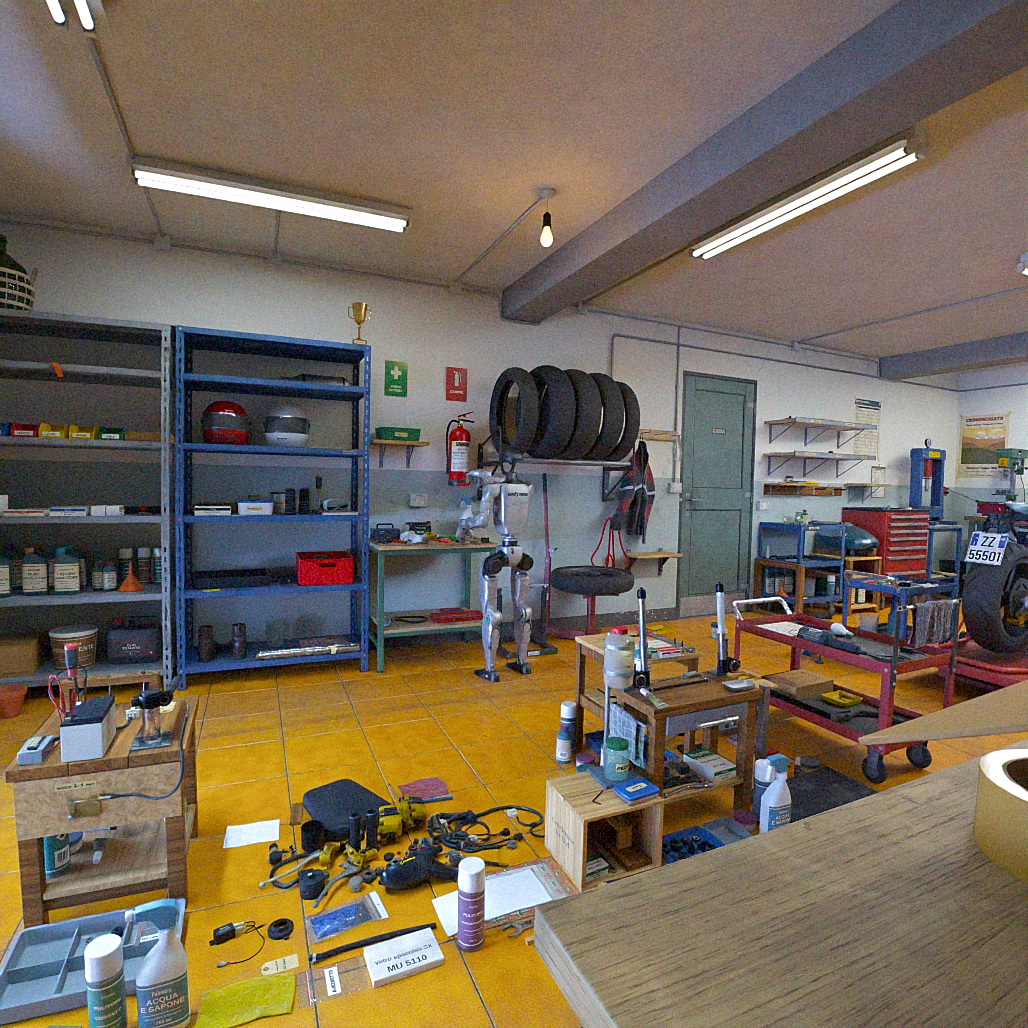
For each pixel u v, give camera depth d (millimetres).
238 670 3347
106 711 1404
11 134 2216
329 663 3532
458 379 4008
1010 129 2059
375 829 1725
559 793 1697
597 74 1889
